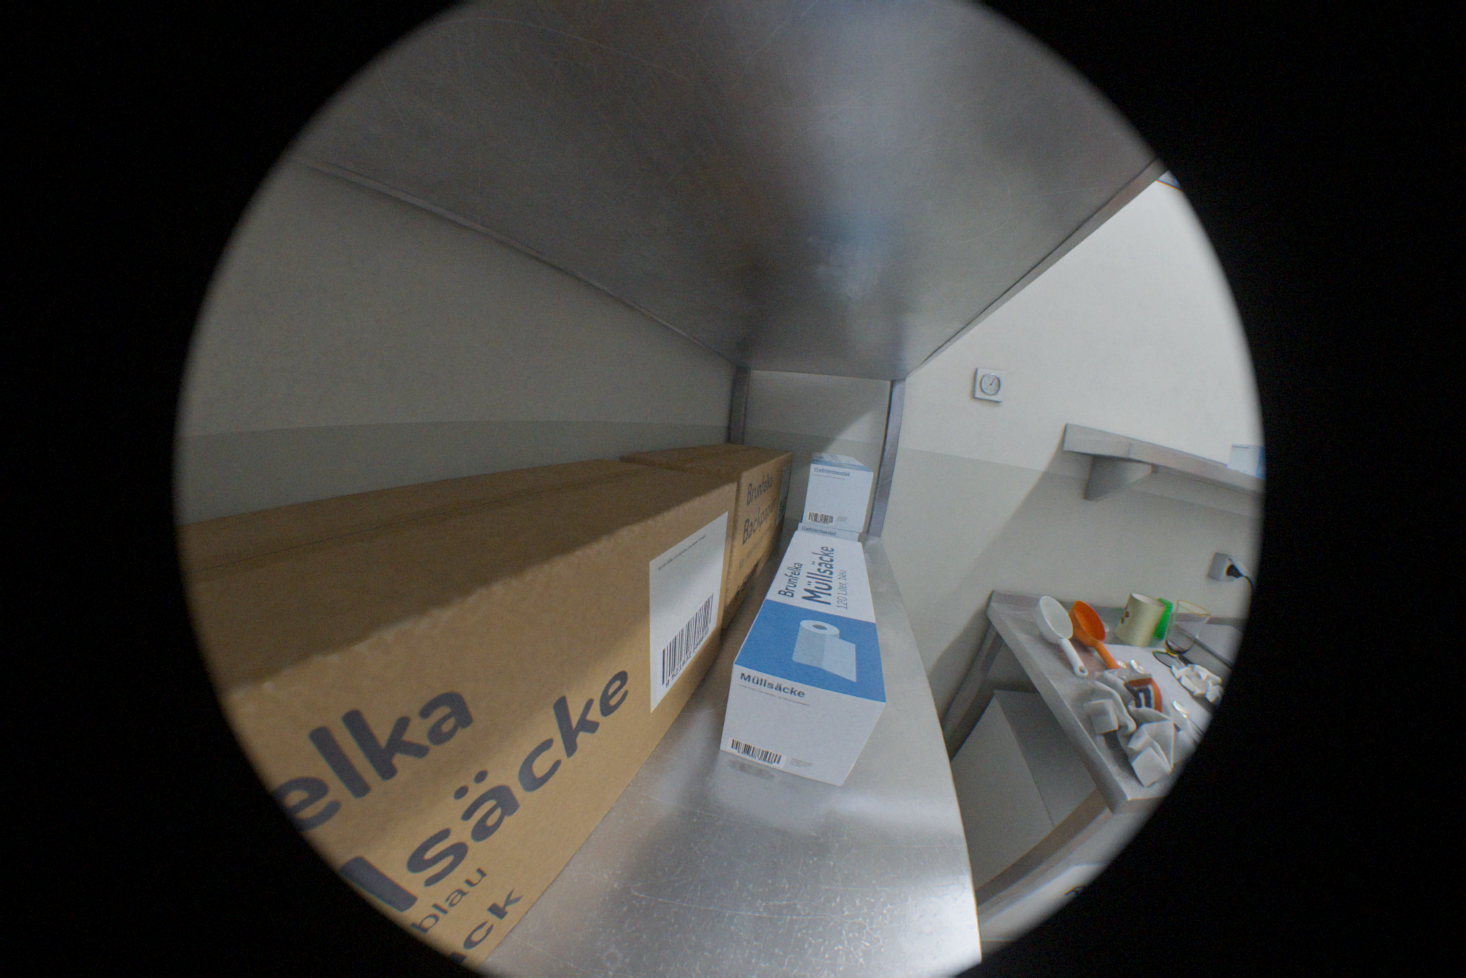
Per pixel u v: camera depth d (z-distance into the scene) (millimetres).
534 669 92
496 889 61
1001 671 704
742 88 83
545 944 60
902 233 169
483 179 127
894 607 426
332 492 134
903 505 776
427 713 55
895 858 112
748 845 130
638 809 149
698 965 63
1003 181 95
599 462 309
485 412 245
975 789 534
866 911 85
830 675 175
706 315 418
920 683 271
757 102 90
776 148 118
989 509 686
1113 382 493
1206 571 381
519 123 92
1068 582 605
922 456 740
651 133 111
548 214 177
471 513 129
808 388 826
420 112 67
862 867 111
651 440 521
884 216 157
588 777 121
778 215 178
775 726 181
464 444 230
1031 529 642
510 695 82
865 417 782
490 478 199
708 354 675
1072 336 525
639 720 167
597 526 136
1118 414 499
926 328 333
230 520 59
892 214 152
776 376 853
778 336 488
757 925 84
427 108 67
